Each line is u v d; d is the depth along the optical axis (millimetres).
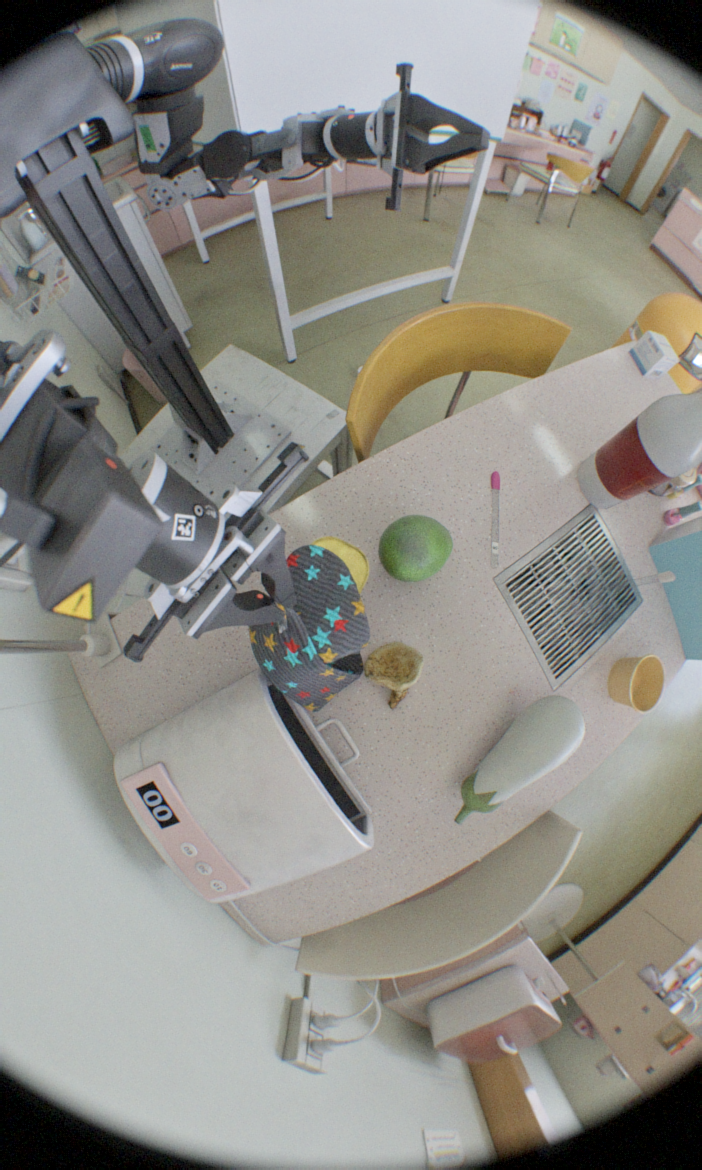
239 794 247
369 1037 210
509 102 285
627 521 384
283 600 253
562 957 722
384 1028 247
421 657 323
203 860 232
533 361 457
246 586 371
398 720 348
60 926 112
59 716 288
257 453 674
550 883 265
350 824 253
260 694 274
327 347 1274
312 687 302
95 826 238
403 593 370
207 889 225
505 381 1253
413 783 336
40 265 518
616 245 1623
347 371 1252
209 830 240
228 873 230
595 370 428
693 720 1001
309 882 312
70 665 353
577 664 355
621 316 1391
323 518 383
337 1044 142
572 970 610
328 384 1241
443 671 356
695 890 521
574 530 382
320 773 324
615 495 337
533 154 1264
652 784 962
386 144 147
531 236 1517
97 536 76
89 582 81
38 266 515
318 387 1238
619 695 325
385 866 317
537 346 427
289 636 271
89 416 109
